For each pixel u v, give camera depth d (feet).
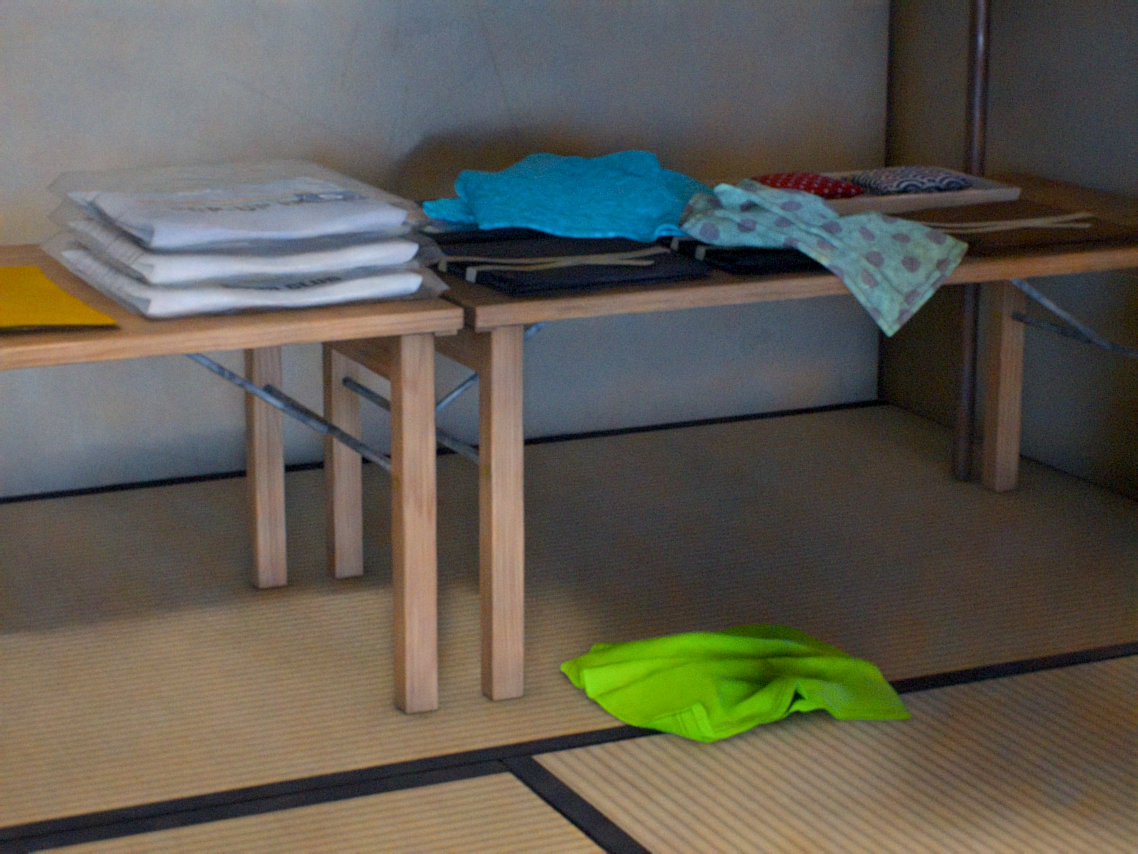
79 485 9.541
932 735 7.075
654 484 9.612
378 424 9.998
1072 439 9.736
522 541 7.246
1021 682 7.495
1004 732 7.098
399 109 9.751
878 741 7.029
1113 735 7.077
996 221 8.177
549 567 8.588
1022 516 9.200
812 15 10.414
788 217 7.581
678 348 10.487
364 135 9.715
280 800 6.605
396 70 9.712
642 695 7.295
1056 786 6.715
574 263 7.418
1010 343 9.376
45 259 7.654
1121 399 9.438
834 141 10.585
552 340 10.237
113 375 9.504
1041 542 8.884
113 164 9.332
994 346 9.406
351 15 9.590
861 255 7.473
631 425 10.473
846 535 8.962
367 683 7.475
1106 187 9.393
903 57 10.529
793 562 8.649
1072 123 9.540
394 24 9.669
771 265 7.469
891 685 7.460
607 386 10.387
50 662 7.649
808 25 10.416
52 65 9.160
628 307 7.169
